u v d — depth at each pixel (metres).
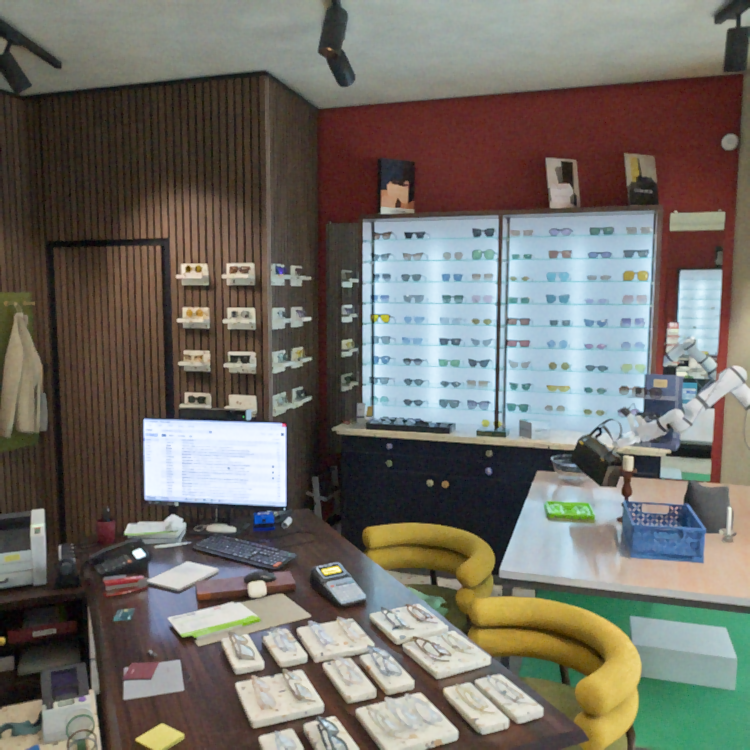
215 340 4.383
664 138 4.285
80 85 4.406
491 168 4.620
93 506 4.800
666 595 2.452
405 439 4.557
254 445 3.067
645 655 2.977
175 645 2.143
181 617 2.294
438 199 4.749
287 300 4.522
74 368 4.732
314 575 2.530
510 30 3.464
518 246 4.582
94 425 4.729
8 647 2.613
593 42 3.625
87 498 4.809
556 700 2.340
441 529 3.212
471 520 4.476
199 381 4.443
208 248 4.327
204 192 4.300
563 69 4.061
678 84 4.232
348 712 1.803
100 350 4.652
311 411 5.016
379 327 4.931
